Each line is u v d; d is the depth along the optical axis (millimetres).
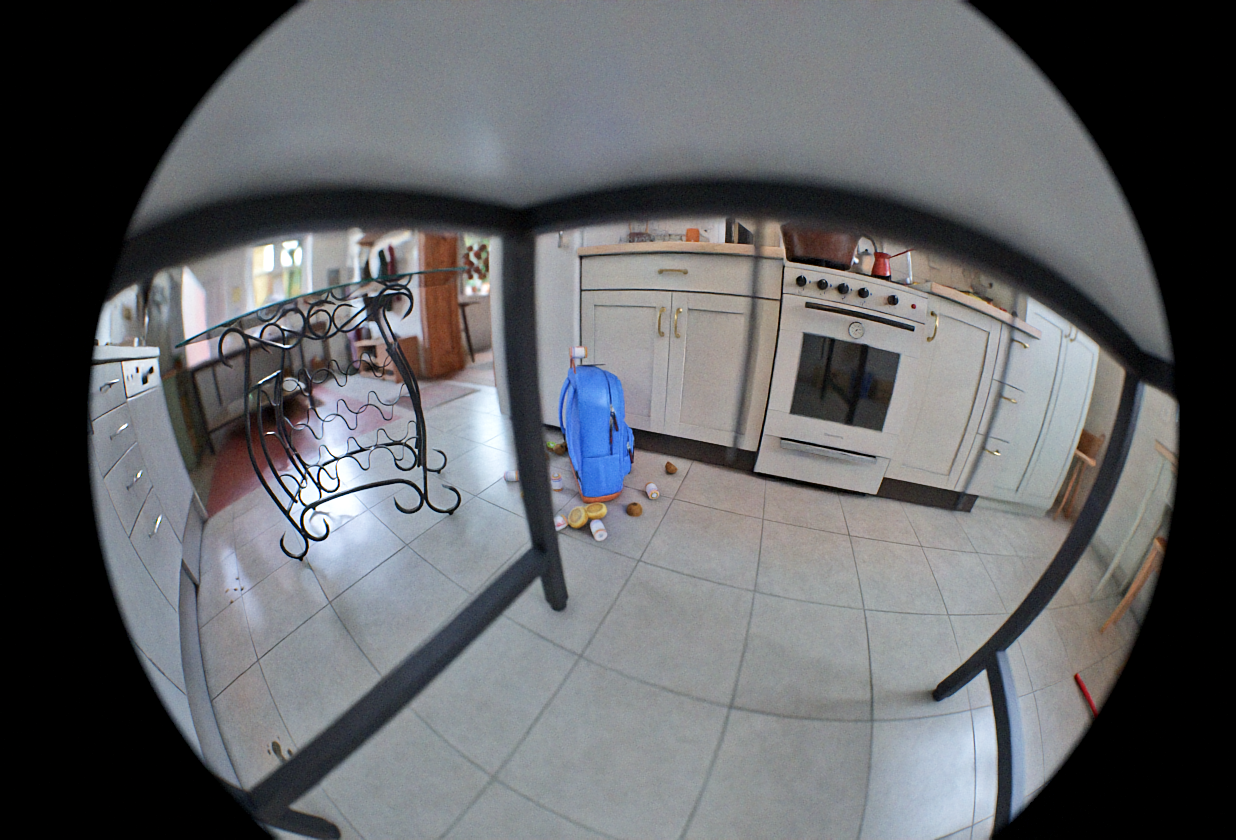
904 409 846
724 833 180
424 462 828
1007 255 111
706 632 604
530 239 360
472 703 398
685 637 595
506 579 484
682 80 93
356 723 168
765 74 75
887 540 820
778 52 55
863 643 501
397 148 117
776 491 1142
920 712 275
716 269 982
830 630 560
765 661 517
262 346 522
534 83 91
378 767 189
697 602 687
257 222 72
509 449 1410
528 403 442
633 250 1037
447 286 2627
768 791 244
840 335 872
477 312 4203
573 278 1182
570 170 226
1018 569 478
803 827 151
